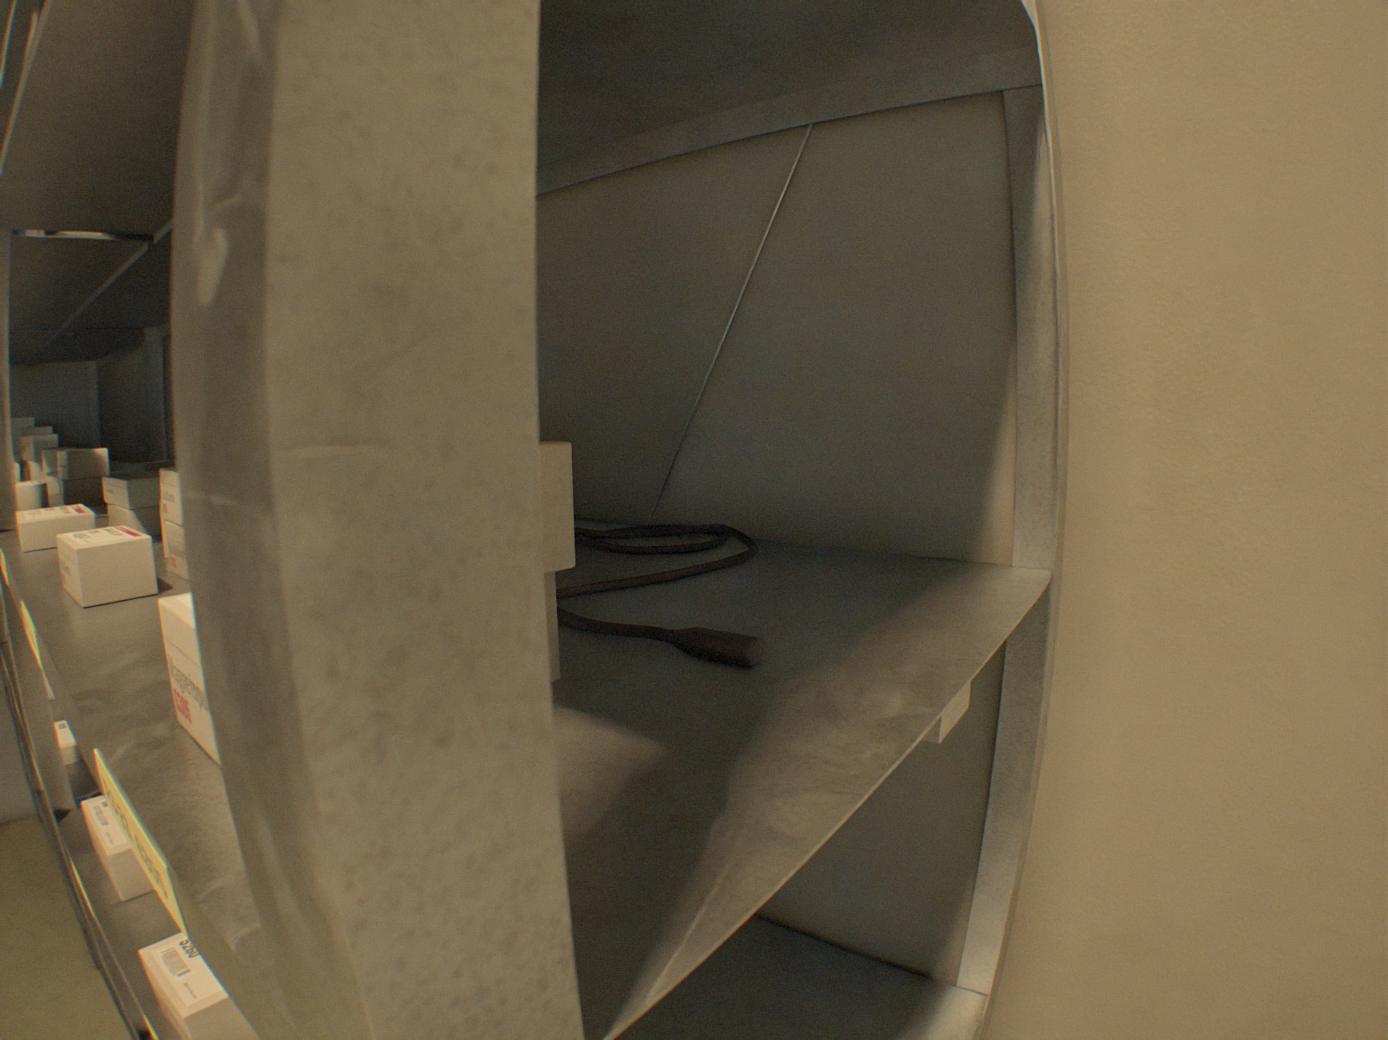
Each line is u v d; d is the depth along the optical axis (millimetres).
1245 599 404
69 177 553
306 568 70
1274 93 350
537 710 97
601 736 252
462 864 87
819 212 561
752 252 602
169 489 478
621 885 166
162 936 557
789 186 573
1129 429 443
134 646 325
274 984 121
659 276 662
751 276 605
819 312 572
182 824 176
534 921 98
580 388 736
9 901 1588
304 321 68
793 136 565
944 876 551
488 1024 91
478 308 86
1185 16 374
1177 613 433
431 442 82
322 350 70
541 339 763
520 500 93
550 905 101
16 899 1608
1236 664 409
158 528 665
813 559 539
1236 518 404
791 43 462
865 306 548
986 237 485
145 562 422
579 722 264
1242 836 406
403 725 80
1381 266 328
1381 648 347
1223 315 396
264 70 64
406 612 80
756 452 621
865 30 436
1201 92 379
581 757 236
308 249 68
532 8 87
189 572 89
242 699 81
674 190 642
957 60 468
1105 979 468
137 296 1199
